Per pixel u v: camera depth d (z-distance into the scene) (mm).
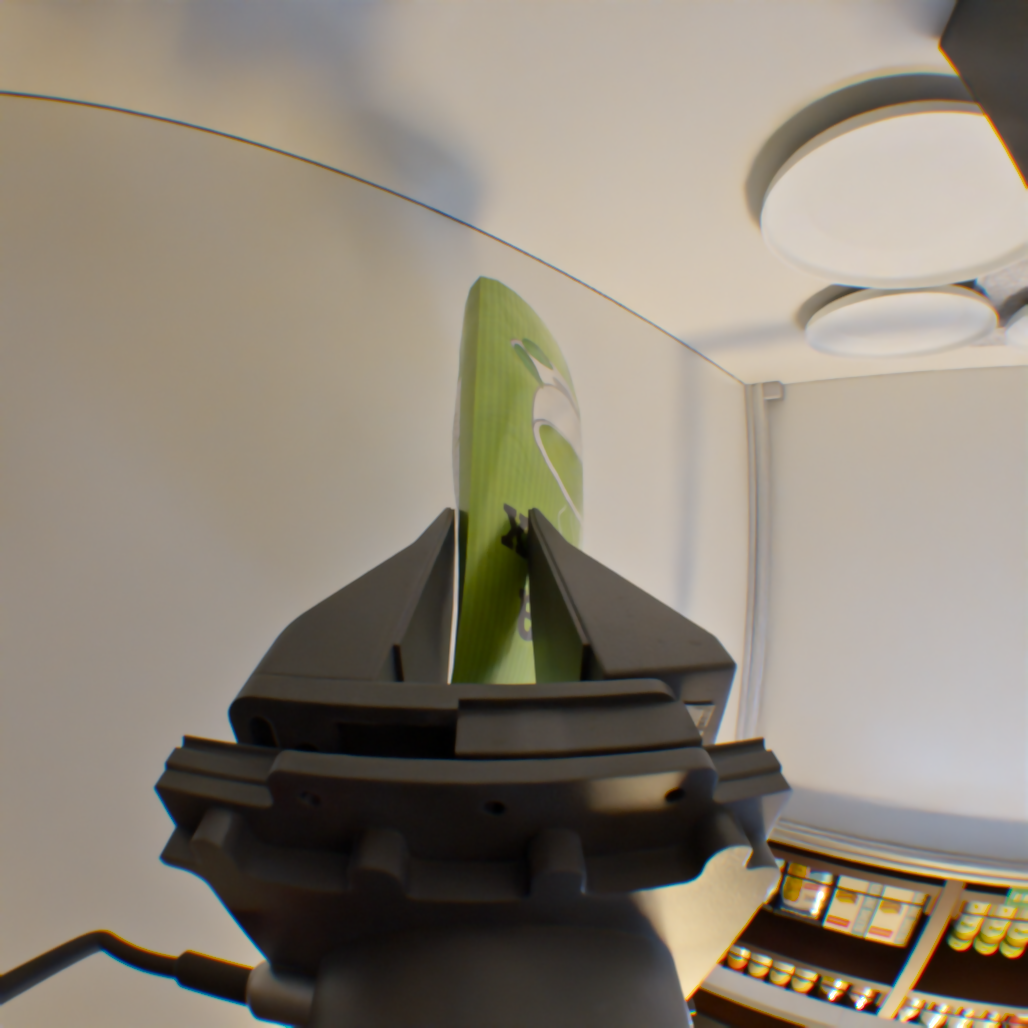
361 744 59
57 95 109
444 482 299
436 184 257
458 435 151
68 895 123
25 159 110
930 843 500
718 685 64
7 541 130
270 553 220
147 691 172
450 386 301
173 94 142
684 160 226
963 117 122
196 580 193
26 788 123
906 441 578
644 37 141
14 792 118
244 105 164
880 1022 262
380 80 166
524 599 131
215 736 194
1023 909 393
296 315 225
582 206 284
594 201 277
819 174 207
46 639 140
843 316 403
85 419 154
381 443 266
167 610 182
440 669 106
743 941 757
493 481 133
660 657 66
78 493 153
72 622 150
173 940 156
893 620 592
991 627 483
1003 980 372
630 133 208
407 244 273
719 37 134
